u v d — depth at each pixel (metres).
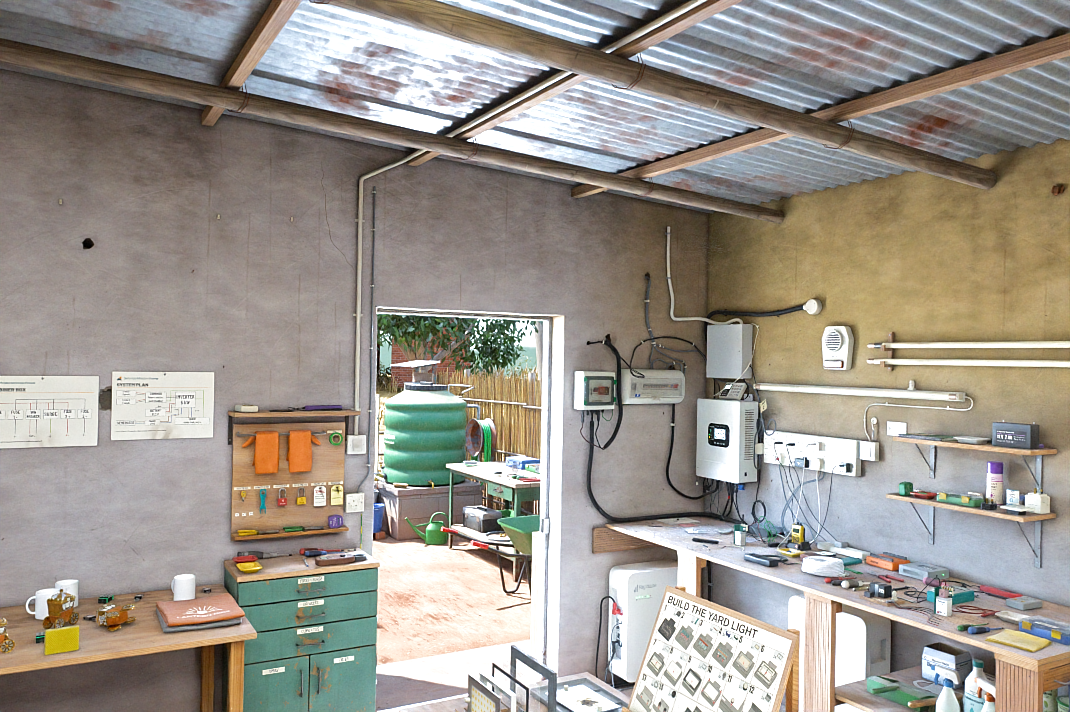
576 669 4.653
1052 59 2.430
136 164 3.560
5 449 3.337
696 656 1.989
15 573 3.352
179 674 3.651
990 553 3.536
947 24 2.399
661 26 2.414
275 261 3.844
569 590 4.629
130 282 3.551
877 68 2.727
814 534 4.354
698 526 4.708
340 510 3.975
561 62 2.491
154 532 3.600
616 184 4.021
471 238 4.328
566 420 4.615
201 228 3.688
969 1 2.233
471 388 9.259
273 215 3.840
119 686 3.536
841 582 3.507
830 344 4.230
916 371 3.856
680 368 5.004
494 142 3.901
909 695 3.253
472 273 4.331
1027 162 3.434
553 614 4.644
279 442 3.835
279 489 3.836
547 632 4.695
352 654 3.702
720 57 2.721
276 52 2.966
